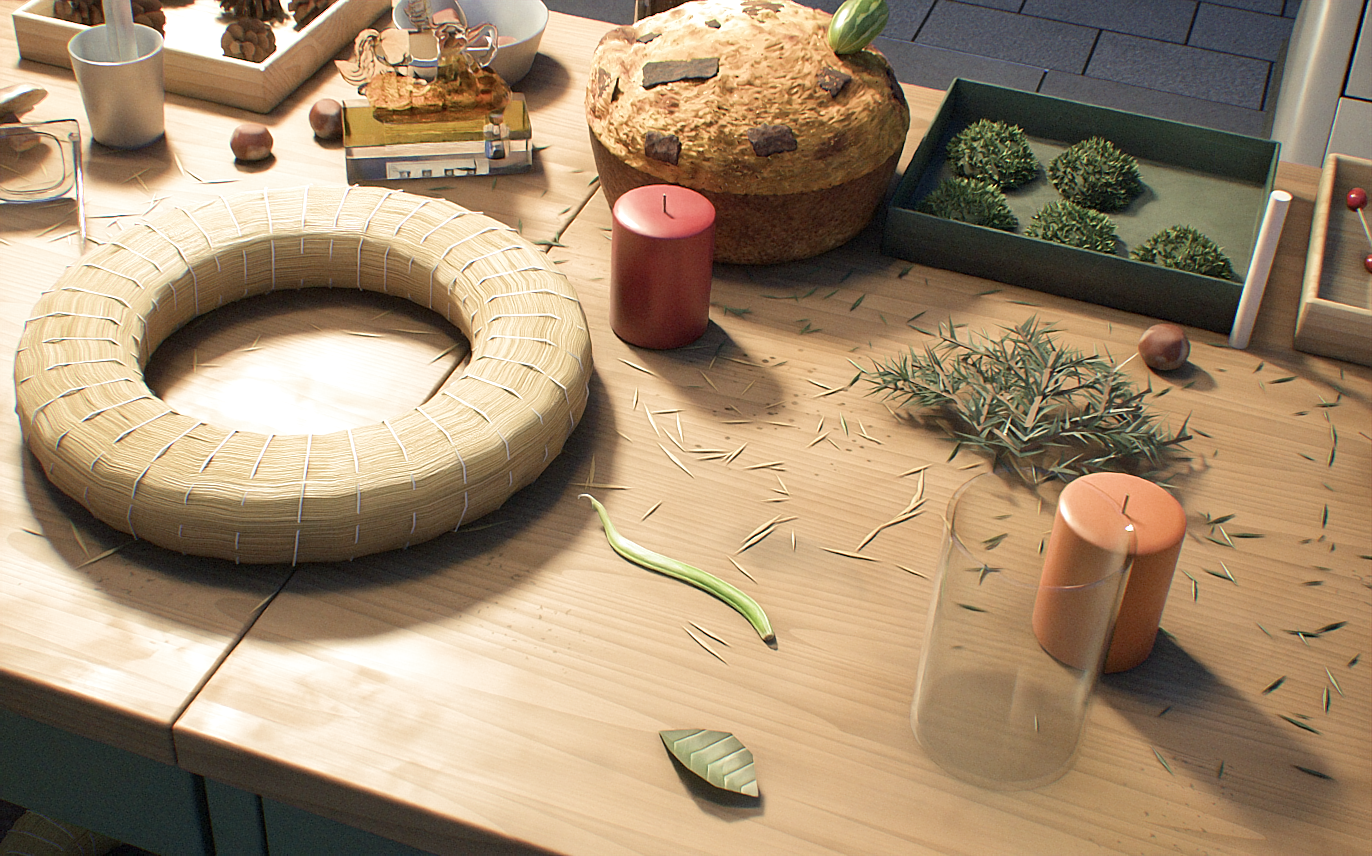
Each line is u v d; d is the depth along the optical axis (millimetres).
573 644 852
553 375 937
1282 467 981
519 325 966
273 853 888
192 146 1203
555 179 1189
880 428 993
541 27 1274
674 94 1077
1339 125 1522
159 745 812
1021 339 1066
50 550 888
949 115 1255
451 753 796
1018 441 954
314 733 802
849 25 1097
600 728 811
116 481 867
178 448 873
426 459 877
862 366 1038
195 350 1022
